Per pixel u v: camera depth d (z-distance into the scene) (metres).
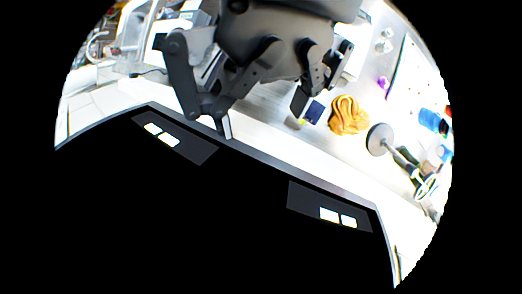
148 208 0.055
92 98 0.210
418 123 0.209
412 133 0.251
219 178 0.099
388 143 0.303
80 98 0.164
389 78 0.228
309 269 0.053
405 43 0.116
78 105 0.139
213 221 0.068
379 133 0.307
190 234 0.056
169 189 0.073
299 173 0.141
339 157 0.416
